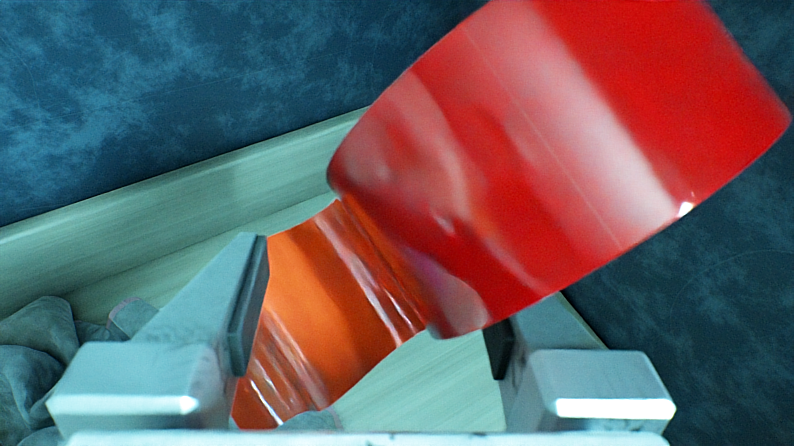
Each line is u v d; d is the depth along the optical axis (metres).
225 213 0.437
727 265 0.305
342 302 0.127
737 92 0.075
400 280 0.098
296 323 0.114
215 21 0.325
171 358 0.072
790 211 0.262
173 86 0.342
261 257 0.104
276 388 0.133
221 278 0.094
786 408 0.308
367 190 0.089
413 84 0.076
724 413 0.350
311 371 0.112
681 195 0.070
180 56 0.329
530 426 0.078
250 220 0.462
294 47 0.370
